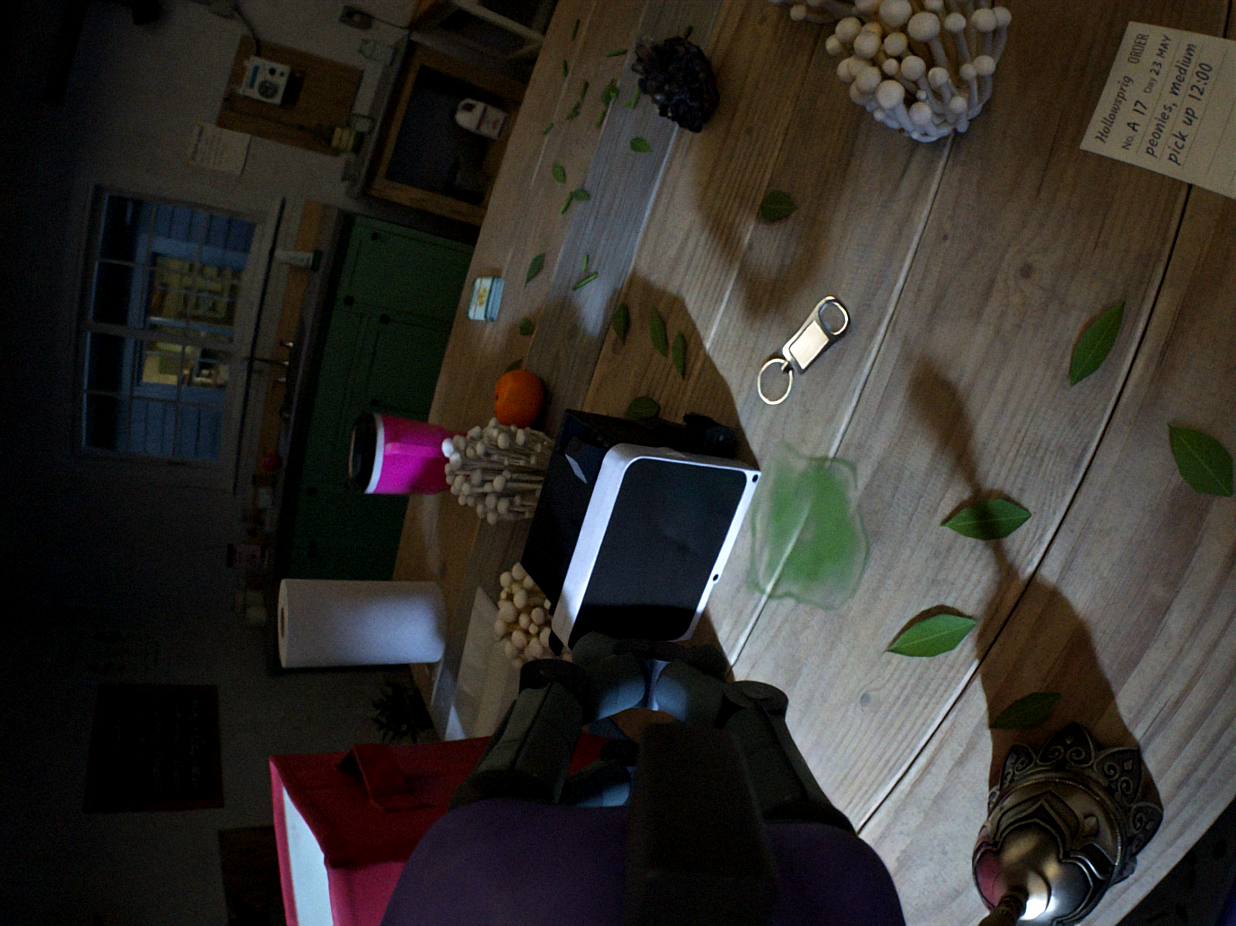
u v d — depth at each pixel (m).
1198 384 0.194
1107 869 0.153
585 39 0.685
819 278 0.380
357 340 2.557
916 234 0.321
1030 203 0.262
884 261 0.339
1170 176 0.200
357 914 0.207
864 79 0.269
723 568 0.428
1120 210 0.222
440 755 0.441
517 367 0.727
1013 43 0.262
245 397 2.918
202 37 2.064
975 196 0.289
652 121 0.549
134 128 2.086
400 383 2.758
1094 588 0.227
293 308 2.849
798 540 0.378
